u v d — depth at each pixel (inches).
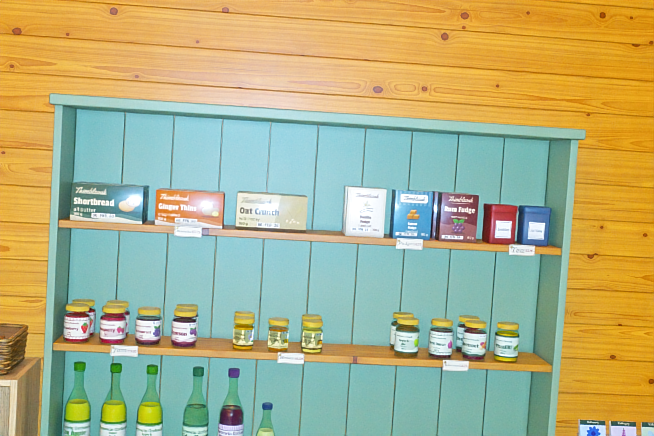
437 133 109.91
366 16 108.95
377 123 100.65
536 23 110.70
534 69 111.06
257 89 108.57
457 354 108.72
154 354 101.90
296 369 110.44
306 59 108.71
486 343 112.17
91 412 108.75
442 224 104.02
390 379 111.48
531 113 111.40
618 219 113.21
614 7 111.35
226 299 109.16
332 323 110.42
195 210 101.54
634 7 111.62
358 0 108.75
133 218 100.94
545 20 110.76
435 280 111.11
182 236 101.16
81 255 107.40
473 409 112.60
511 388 112.82
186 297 108.75
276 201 102.20
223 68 107.98
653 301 114.31
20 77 106.14
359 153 109.29
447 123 101.29
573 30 111.13
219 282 108.96
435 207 107.25
